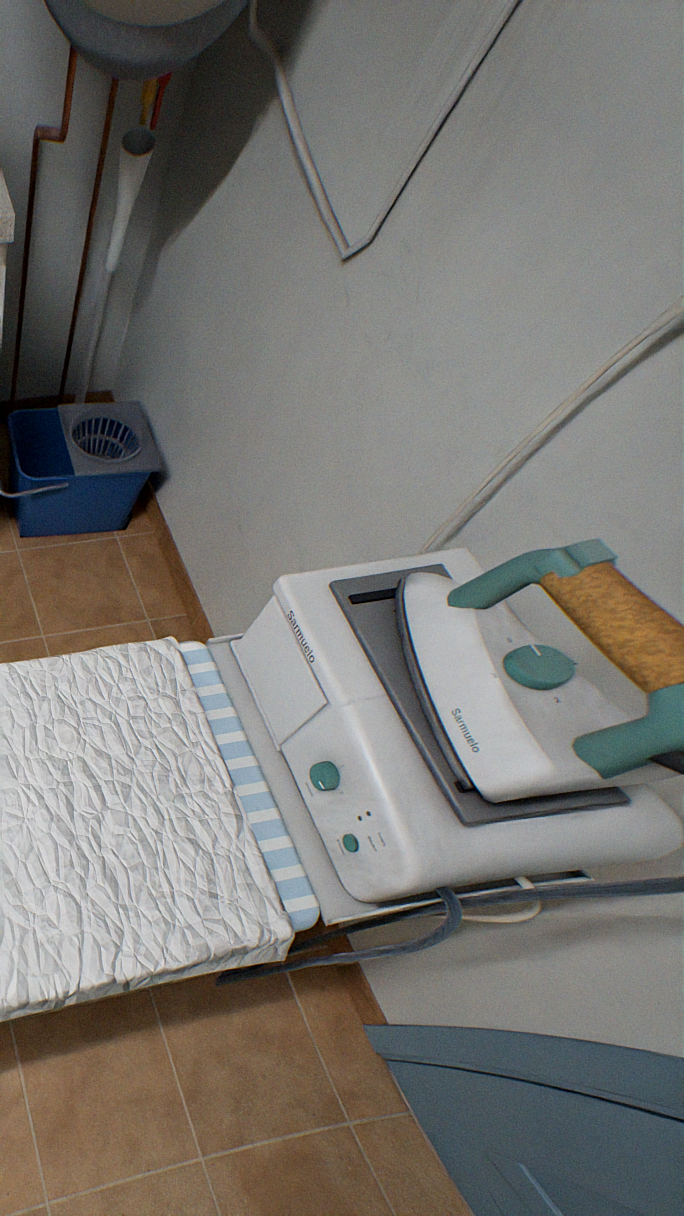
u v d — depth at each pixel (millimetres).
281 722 775
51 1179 1322
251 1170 1357
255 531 1571
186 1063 1429
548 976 1074
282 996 1505
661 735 530
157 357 1907
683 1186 1049
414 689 669
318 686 702
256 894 697
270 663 777
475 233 1038
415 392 1108
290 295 1356
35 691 787
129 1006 1470
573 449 926
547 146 985
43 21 1537
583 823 643
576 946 1027
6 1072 1396
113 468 1824
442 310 1069
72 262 1867
